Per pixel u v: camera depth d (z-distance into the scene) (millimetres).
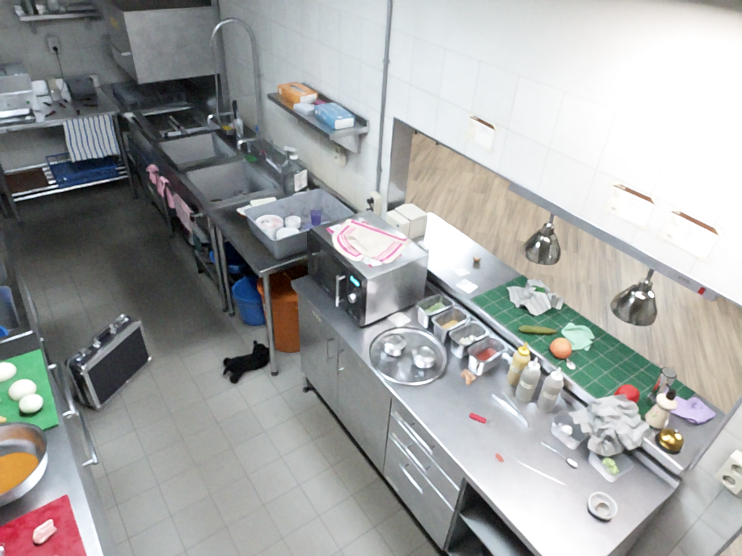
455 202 5253
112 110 4446
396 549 2495
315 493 2699
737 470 1647
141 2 3729
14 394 1985
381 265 2375
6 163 4786
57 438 1895
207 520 2556
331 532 2543
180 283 3996
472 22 1971
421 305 2491
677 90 1461
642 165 1611
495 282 2554
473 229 4859
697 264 1570
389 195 2799
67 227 4518
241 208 3269
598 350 2211
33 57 4490
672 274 1665
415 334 2444
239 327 3647
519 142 1970
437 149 6276
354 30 2582
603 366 2137
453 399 2151
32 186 4562
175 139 4047
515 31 1830
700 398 2030
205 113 4507
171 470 2757
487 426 2050
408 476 2277
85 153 4419
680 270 1619
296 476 2769
